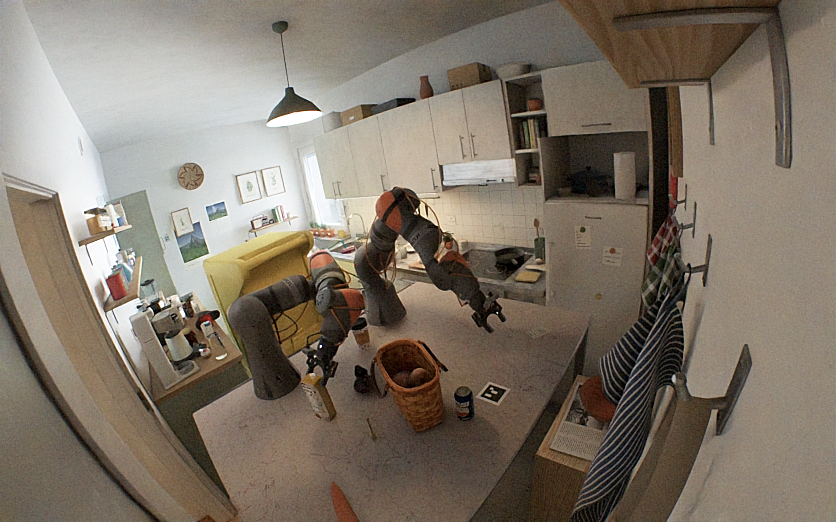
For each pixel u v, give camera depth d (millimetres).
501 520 1293
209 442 960
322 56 2150
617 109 1389
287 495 757
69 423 269
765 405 89
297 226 4499
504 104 1807
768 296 113
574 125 1577
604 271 1486
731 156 198
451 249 2738
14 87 380
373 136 2638
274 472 842
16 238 291
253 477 818
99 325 922
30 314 269
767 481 63
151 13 842
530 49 1838
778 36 69
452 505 697
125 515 256
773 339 98
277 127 4043
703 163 353
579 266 1573
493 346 1366
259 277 2377
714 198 281
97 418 380
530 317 1532
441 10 1685
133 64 1162
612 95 1376
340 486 790
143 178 2789
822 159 59
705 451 156
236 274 2111
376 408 1109
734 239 193
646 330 386
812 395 54
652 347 363
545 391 1042
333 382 1288
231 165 3629
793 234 88
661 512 154
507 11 1765
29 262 729
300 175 4362
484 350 1351
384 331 1645
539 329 1409
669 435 160
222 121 3247
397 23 1806
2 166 325
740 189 176
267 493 760
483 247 2701
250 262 2176
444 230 2934
